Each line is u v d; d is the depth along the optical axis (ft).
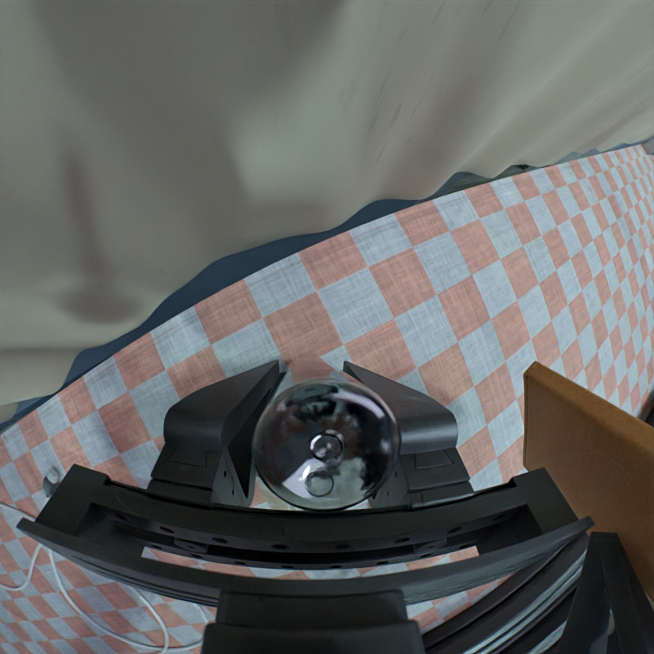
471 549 0.534
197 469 0.194
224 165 0.231
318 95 0.172
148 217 0.247
